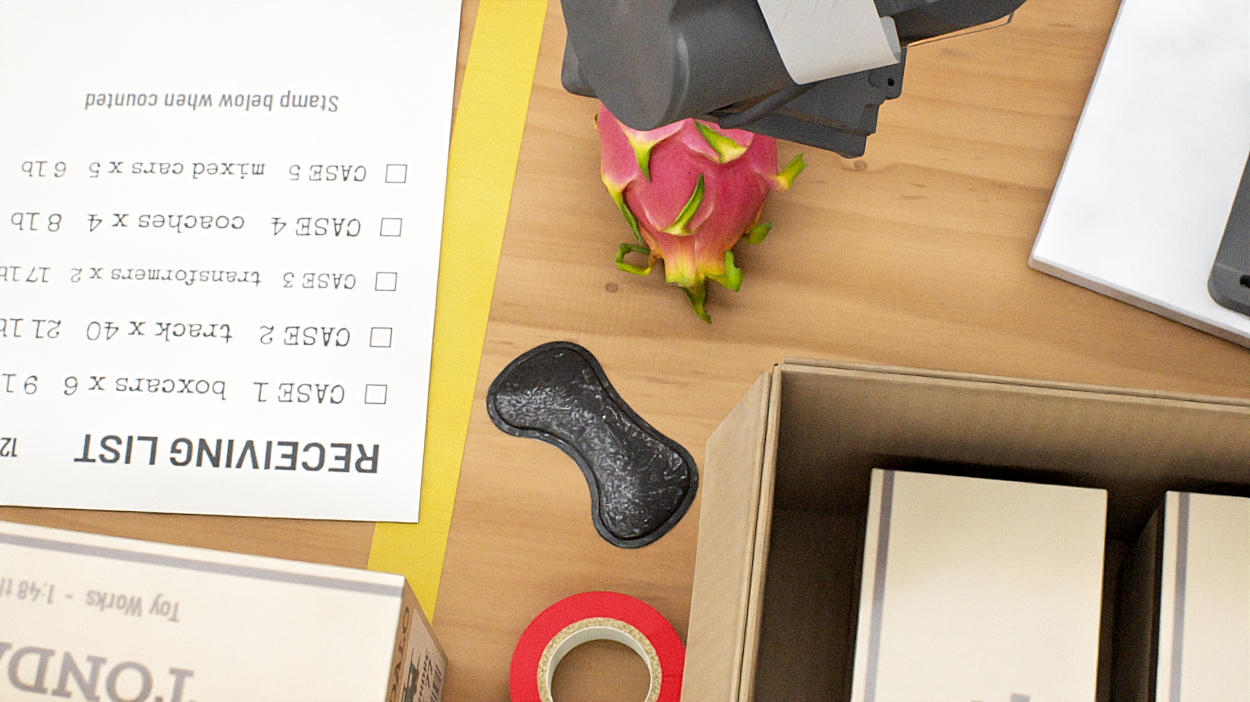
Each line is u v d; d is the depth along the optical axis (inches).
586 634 34.73
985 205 37.46
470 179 38.09
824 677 34.55
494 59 38.90
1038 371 36.36
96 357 37.21
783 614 34.95
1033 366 36.39
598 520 35.78
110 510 36.28
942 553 30.86
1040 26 38.64
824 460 33.02
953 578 30.72
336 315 37.26
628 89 22.04
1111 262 36.44
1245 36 37.83
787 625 34.88
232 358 37.08
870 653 30.40
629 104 22.13
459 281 37.43
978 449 31.76
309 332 37.18
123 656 30.33
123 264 37.80
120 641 30.41
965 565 30.78
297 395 36.79
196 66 39.11
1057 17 38.69
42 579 30.78
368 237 37.75
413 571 35.67
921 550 30.89
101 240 37.99
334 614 30.41
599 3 21.97
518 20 39.16
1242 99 37.40
